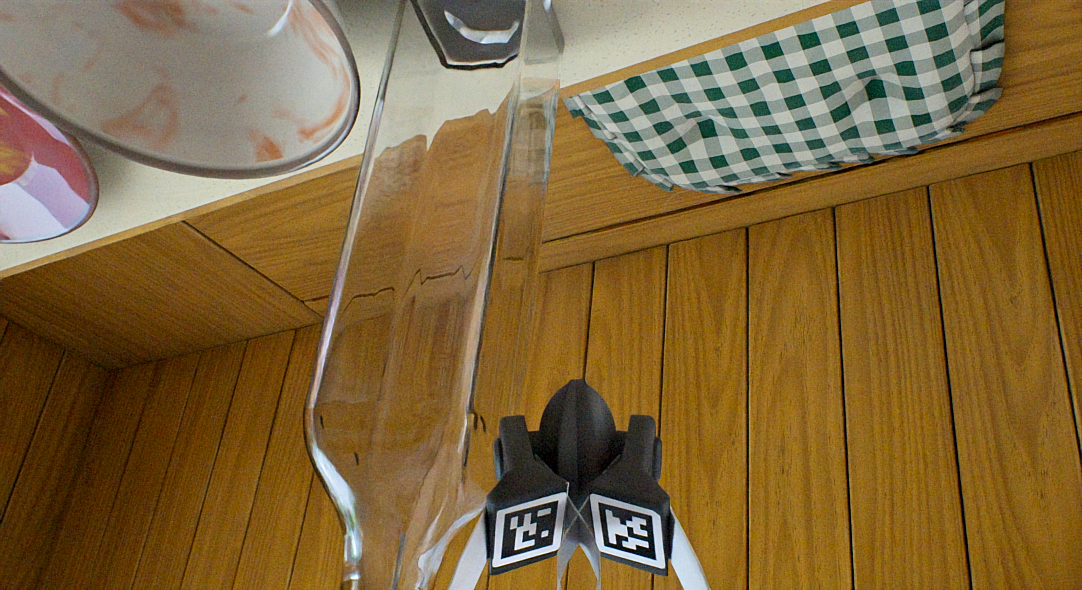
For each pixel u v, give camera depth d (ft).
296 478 4.084
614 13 1.429
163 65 1.486
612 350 3.575
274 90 1.484
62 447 4.861
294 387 4.358
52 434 4.829
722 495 3.094
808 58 2.676
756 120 2.900
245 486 4.217
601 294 3.724
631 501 0.778
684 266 3.589
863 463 2.916
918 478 2.816
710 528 3.063
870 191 3.310
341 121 1.389
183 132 1.505
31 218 1.959
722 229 3.575
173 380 4.834
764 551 2.942
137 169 1.870
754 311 3.351
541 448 0.883
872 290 3.166
